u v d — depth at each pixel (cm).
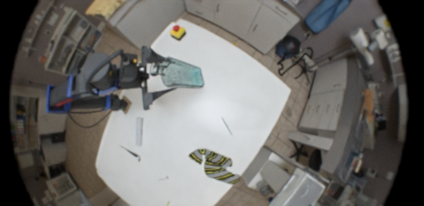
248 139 57.2
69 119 137.7
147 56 24.9
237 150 57.0
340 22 48.1
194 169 56.4
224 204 137.0
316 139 87.2
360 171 63.7
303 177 46.1
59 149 109.6
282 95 58.3
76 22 78.2
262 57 144.7
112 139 56.4
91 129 138.3
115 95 44.1
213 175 56.1
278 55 139.7
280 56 136.4
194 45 58.7
